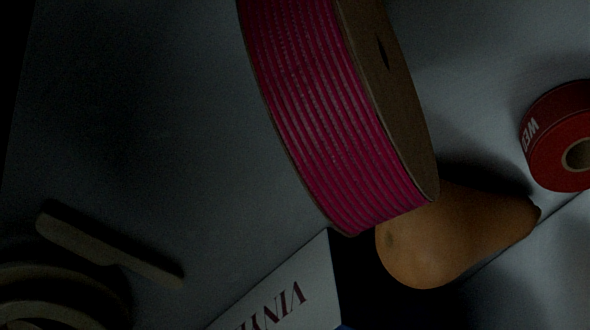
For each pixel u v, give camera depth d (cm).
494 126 54.9
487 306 64.2
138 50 42.4
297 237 57.5
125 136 46.4
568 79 53.5
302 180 33.9
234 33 43.7
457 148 55.4
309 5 32.5
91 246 51.1
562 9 49.1
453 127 53.9
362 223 37.4
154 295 57.7
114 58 42.2
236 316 60.0
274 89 32.5
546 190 61.2
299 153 33.4
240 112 47.8
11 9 33.2
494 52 50.1
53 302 50.0
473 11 47.4
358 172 34.4
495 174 58.4
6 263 49.5
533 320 61.0
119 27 40.9
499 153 56.9
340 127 33.1
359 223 37.3
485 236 55.4
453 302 66.5
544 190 61.2
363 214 36.6
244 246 56.6
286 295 57.3
